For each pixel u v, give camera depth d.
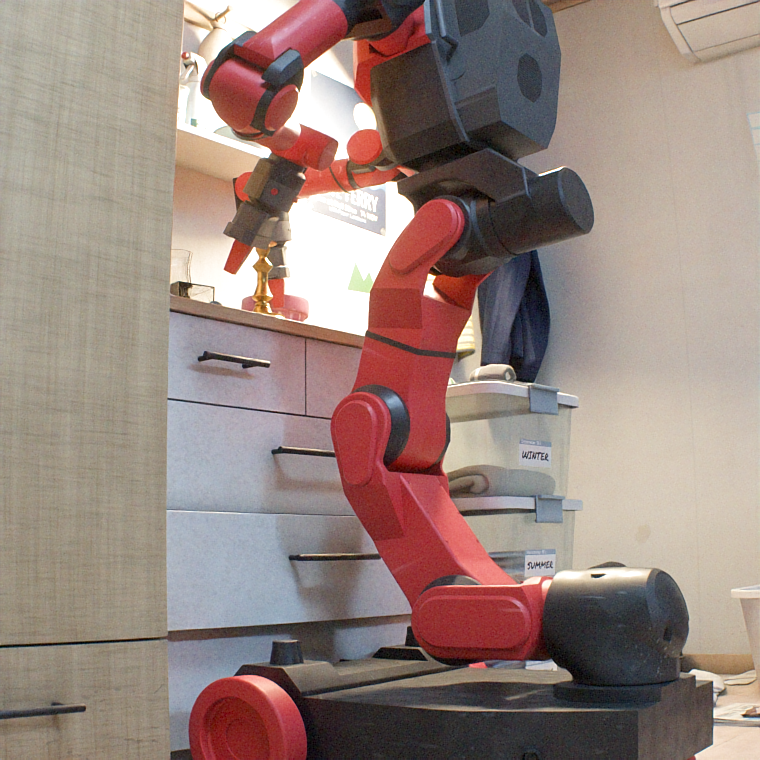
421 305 1.632
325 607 1.789
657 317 3.032
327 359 1.931
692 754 1.400
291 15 1.482
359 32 1.594
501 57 1.573
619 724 1.260
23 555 1.248
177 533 1.572
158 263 1.469
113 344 1.394
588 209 1.592
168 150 1.506
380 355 1.688
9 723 1.195
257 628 1.719
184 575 1.571
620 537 3.027
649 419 3.012
